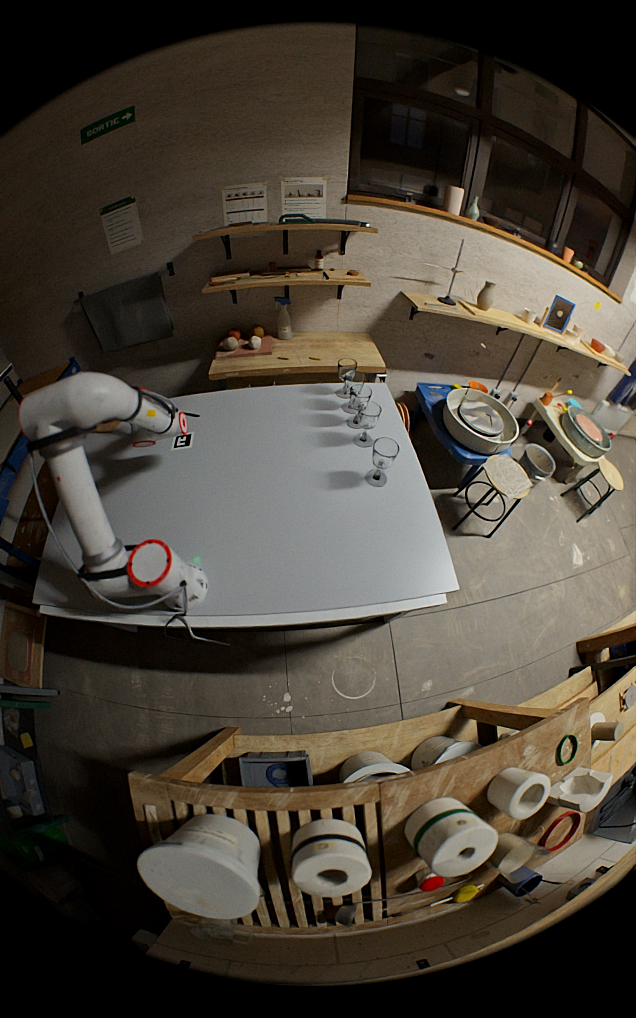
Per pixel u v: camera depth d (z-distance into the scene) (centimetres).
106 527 54.8
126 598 71.7
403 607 74.2
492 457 140.6
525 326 119.6
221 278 106.7
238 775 85.2
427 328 151.2
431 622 139.6
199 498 90.6
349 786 42.1
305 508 89.6
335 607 73.8
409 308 139.6
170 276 108.7
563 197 58.5
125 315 113.8
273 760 81.2
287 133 50.4
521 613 139.6
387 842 32.0
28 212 38.7
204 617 71.2
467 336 154.3
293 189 78.4
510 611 140.7
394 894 20.4
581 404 200.7
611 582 145.1
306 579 77.8
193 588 69.0
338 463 99.4
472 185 74.5
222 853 21.4
